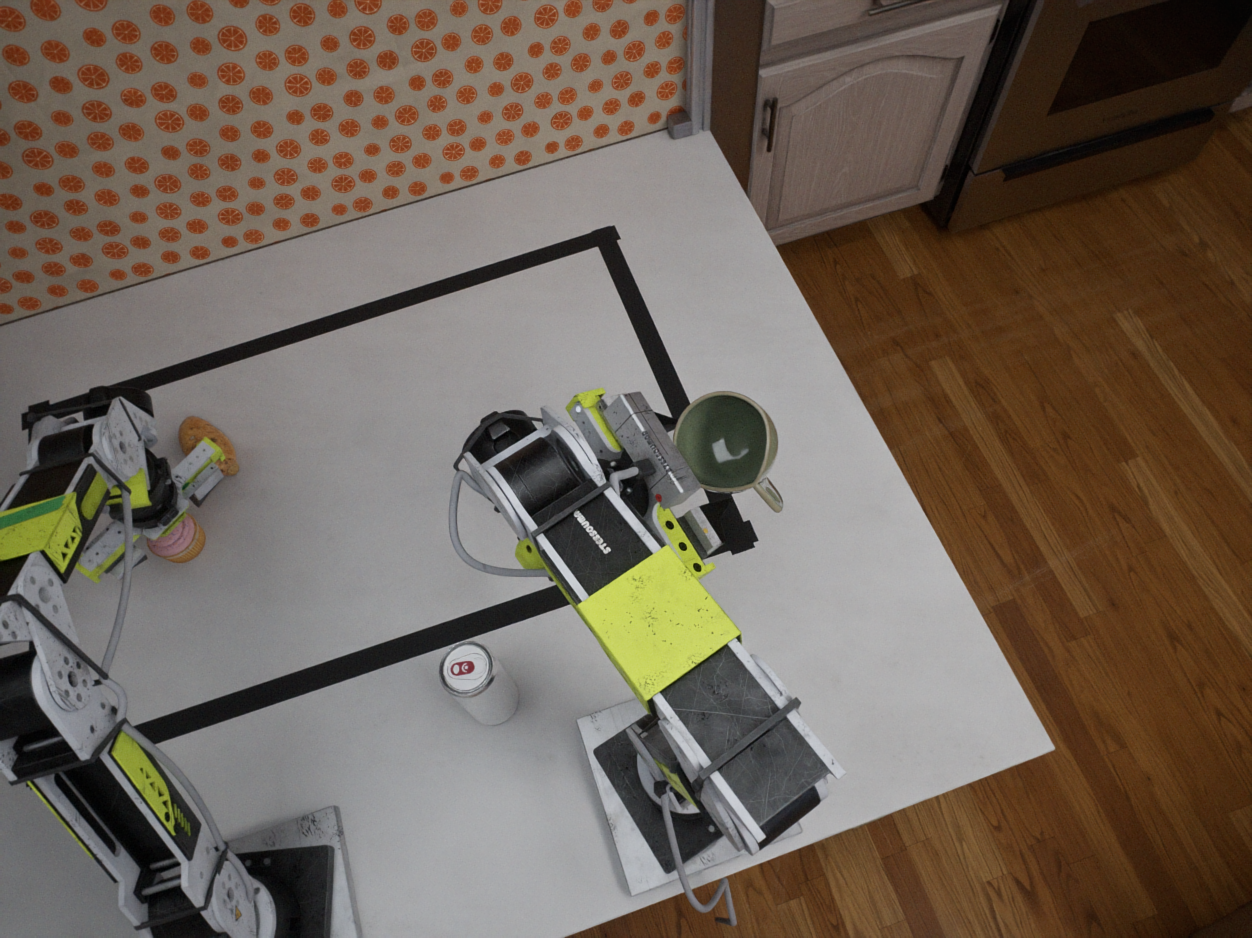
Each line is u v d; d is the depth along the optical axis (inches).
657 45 47.55
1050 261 91.32
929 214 95.21
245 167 45.65
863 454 42.00
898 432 83.20
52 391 46.71
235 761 37.17
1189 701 70.36
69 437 29.53
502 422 25.91
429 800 35.96
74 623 40.51
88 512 27.14
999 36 74.08
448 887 34.42
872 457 41.90
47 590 23.99
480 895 34.21
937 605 38.39
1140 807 67.02
